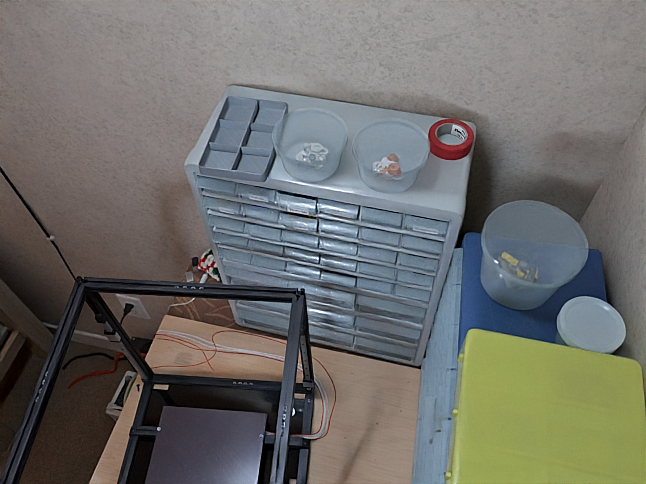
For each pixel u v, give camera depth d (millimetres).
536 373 539
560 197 858
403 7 671
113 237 1300
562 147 781
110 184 1127
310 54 757
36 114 1004
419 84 754
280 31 740
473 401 524
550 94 718
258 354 1072
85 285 761
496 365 545
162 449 936
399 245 772
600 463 491
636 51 645
